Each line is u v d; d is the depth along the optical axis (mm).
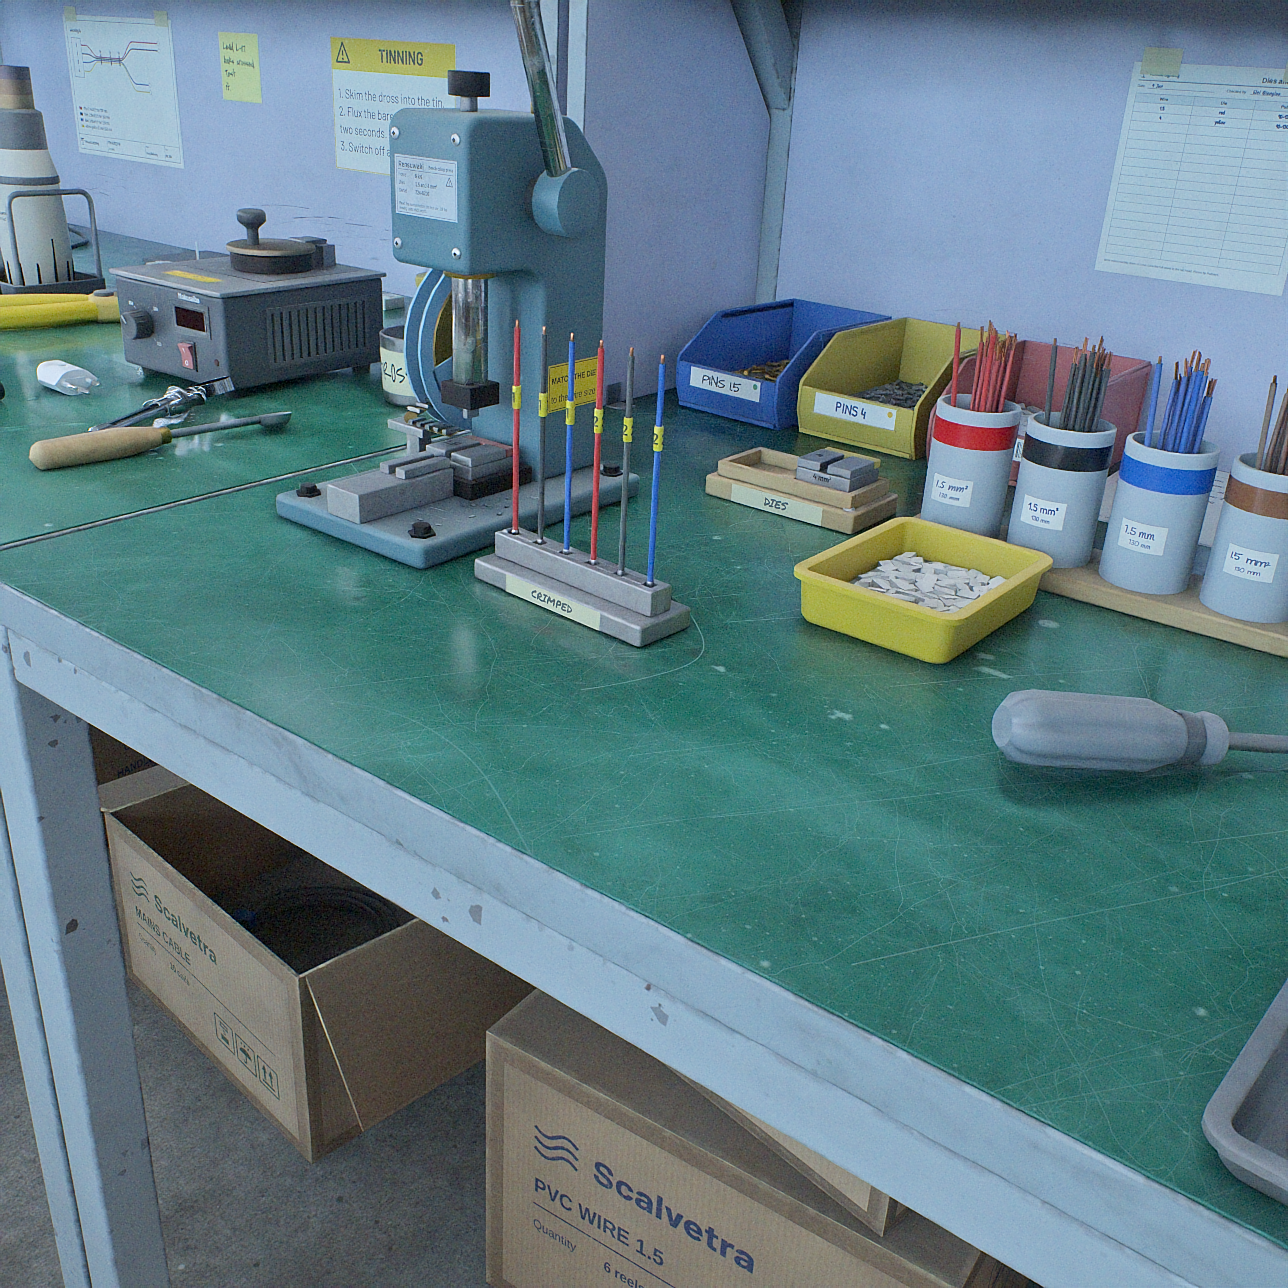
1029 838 499
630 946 449
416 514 758
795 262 1170
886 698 604
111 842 1467
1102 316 1017
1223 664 660
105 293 1263
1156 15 930
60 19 1746
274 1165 1306
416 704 573
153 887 1409
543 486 682
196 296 1004
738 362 1135
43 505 781
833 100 1101
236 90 1568
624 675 611
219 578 692
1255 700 623
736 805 510
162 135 1684
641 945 445
